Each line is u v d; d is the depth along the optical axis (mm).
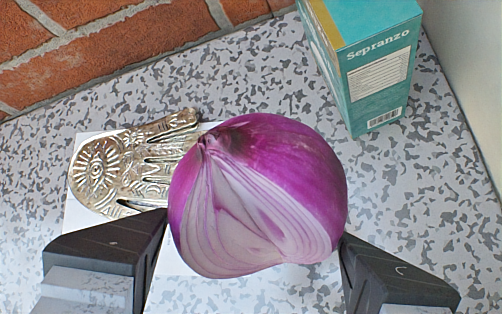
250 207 151
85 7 312
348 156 304
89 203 330
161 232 153
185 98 351
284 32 348
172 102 353
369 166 298
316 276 284
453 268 265
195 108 346
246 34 356
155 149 330
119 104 365
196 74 356
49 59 357
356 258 144
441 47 303
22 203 359
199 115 343
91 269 105
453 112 296
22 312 326
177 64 364
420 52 316
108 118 363
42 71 370
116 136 343
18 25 308
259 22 393
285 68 338
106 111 366
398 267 136
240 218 153
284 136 137
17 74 363
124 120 359
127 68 404
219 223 146
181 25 366
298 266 288
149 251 126
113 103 367
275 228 154
